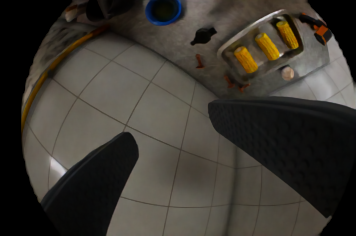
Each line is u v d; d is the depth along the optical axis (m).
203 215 0.239
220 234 0.239
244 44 0.248
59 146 0.090
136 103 0.239
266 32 0.180
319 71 0.146
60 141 0.095
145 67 0.286
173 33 0.263
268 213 0.192
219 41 0.265
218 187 0.309
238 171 0.382
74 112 0.132
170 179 0.230
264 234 0.146
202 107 0.385
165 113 0.282
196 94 0.389
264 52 0.222
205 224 0.229
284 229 0.104
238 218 0.263
